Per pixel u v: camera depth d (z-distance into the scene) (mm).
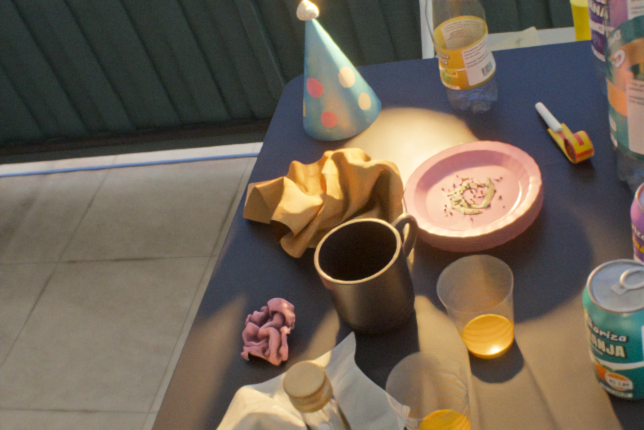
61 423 1958
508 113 1111
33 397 2039
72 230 2454
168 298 2149
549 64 1158
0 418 2021
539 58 1173
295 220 971
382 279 855
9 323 2248
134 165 2589
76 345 2122
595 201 963
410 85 1211
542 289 898
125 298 2192
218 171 2458
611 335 719
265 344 930
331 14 2092
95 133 2540
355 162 1006
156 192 2469
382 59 2138
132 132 2470
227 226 2280
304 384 564
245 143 2414
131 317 2138
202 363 956
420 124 1144
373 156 1125
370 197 1034
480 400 826
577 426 779
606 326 716
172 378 952
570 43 1178
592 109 1072
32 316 2242
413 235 928
